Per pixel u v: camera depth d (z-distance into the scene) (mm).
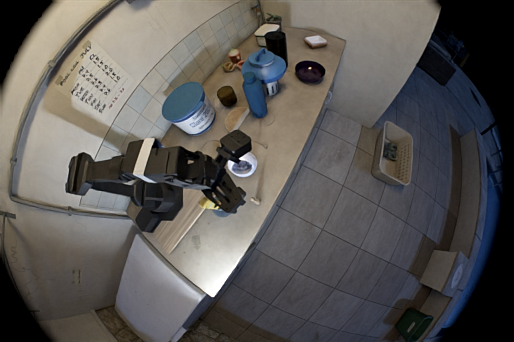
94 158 469
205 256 564
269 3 682
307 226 1304
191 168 258
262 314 1151
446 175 886
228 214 583
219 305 1267
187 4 411
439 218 829
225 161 288
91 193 493
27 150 158
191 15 474
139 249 700
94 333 322
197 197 618
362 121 1336
